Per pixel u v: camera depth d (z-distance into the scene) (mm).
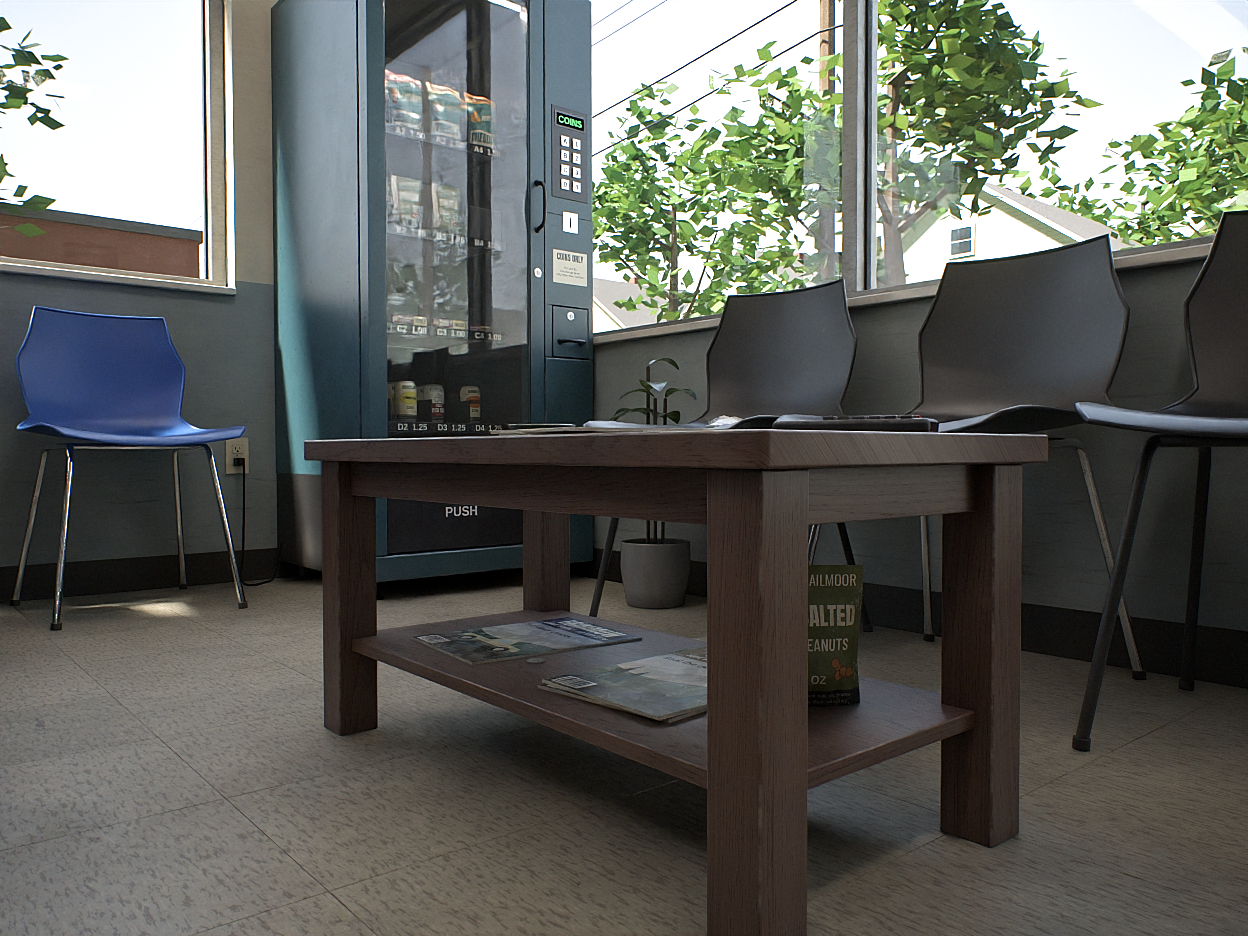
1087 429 1797
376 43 2449
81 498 2644
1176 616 1682
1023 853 949
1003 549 962
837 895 860
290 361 2879
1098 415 1233
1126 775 1175
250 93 2926
